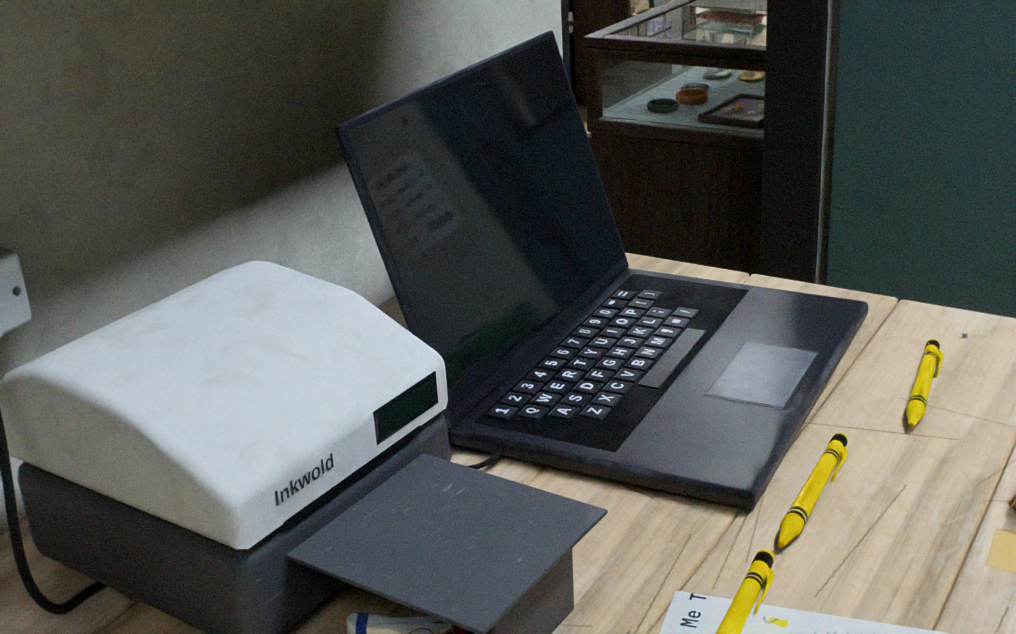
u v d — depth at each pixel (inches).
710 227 99.76
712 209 99.05
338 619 27.46
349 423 26.99
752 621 26.60
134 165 33.33
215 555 25.18
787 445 32.61
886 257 87.12
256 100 37.00
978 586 27.32
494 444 33.39
